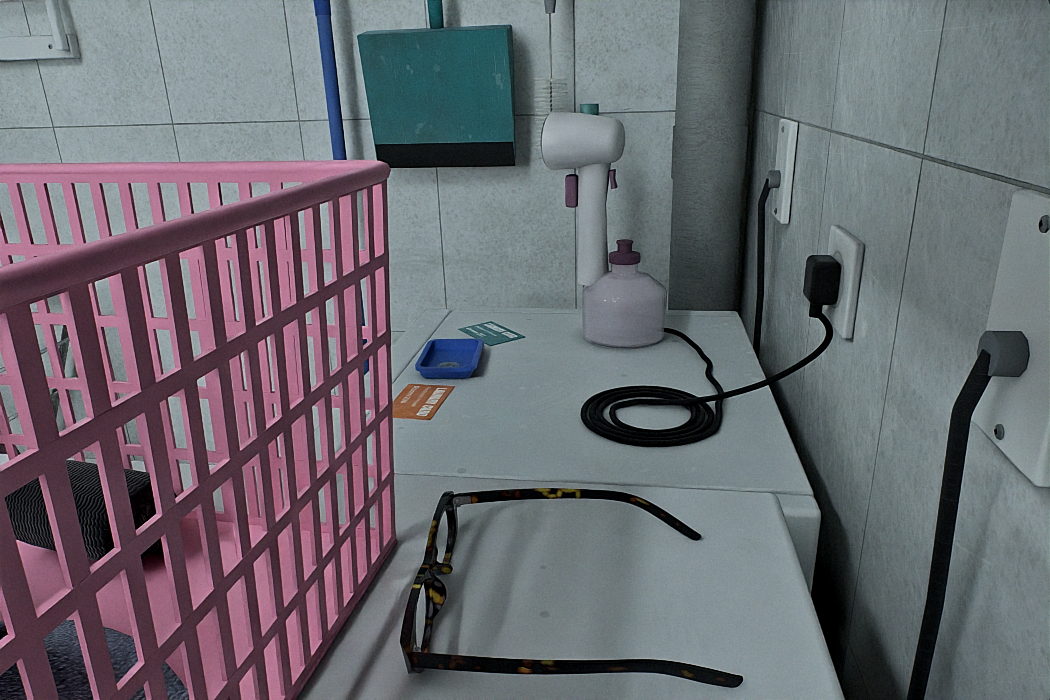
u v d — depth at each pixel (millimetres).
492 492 435
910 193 501
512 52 1177
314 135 1323
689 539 426
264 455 279
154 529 221
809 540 564
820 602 710
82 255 178
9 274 160
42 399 177
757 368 828
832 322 657
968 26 418
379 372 398
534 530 440
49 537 394
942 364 443
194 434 236
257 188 1374
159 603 383
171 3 1279
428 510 464
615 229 1301
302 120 1316
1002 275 351
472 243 1349
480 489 486
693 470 618
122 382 440
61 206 1448
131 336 204
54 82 1361
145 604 221
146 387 212
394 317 1425
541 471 625
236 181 383
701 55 1069
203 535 247
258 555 281
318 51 1270
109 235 411
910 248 498
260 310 403
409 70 1180
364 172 330
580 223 902
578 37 1200
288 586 393
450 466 638
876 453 558
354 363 351
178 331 223
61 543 187
